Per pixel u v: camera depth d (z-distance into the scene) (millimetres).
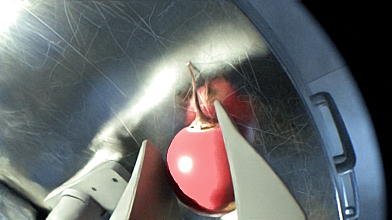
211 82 92
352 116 312
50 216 276
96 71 133
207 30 68
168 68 102
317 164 73
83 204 267
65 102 176
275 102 72
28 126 237
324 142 66
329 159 65
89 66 132
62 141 227
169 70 102
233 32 60
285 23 306
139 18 84
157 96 123
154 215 114
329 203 79
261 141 96
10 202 424
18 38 136
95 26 102
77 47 122
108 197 245
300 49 334
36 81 171
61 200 285
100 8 89
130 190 114
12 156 325
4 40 143
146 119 145
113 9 86
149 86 120
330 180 71
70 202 272
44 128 225
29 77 170
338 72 265
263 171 52
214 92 95
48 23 114
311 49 298
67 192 279
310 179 83
